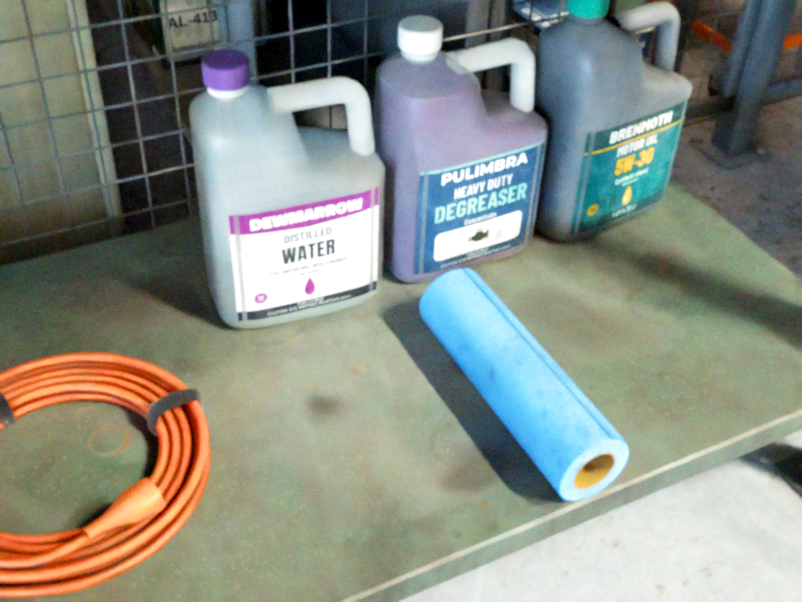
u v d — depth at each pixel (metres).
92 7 2.139
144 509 0.829
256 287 1.033
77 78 1.190
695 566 1.104
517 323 0.996
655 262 1.192
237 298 1.038
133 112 1.811
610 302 1.133
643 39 1.630
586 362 1.057
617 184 1.182
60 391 0.979
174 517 0.859
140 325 1.079
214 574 0.844
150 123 1.783
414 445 0.961
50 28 1.140
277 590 0.834
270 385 1.016
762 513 1.163
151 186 1.633
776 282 1.170
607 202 1.191
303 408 0.993
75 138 1.235
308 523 0.887
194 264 1.161
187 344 1.058
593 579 1.087
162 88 1.681
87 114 1.225
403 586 0.855
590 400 1.014
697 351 1.075
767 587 1.086
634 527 1.142
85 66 1.145
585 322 1.105
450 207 1.083
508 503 0.911
